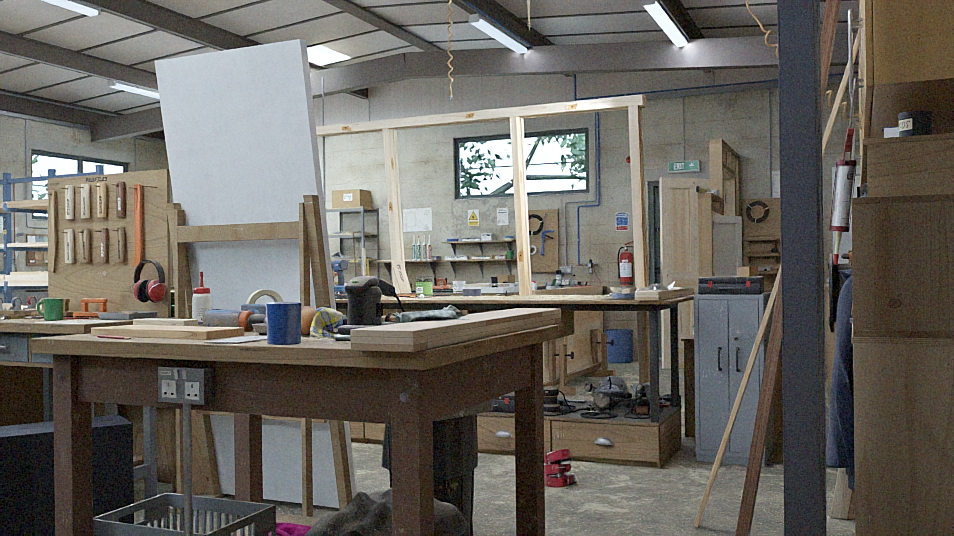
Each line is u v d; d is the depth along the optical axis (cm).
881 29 221.0
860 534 221.3
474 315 230.3
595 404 485.7
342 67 966.7
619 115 994.1
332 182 1158.3
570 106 525.4
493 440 479.6
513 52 880.6
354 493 367.3
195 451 401.0
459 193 1086.9
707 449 456.0
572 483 414.4
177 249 369.4
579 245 1014.6
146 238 385.8
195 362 208.6
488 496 392.5
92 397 223.1
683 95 958.7
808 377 169.6
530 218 1034.6
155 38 887.5
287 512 369.8
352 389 189.9
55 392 225.7
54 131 1088.7
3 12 780.1
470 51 900.8
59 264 409.0
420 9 839.6
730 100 942.4
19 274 865.3
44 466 291.0
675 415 480.4
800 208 170.2
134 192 385.6
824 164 902.7
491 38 939.7
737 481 413.9
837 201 265.1
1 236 1019.0
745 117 935.8
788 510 171.2
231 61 350.1
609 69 838.8
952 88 226.9
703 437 456.9
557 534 334.6
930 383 214.6
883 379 219.0
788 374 171.2
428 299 495.8
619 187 994.4
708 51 799.4
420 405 181.5
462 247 1078.0
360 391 189.1
